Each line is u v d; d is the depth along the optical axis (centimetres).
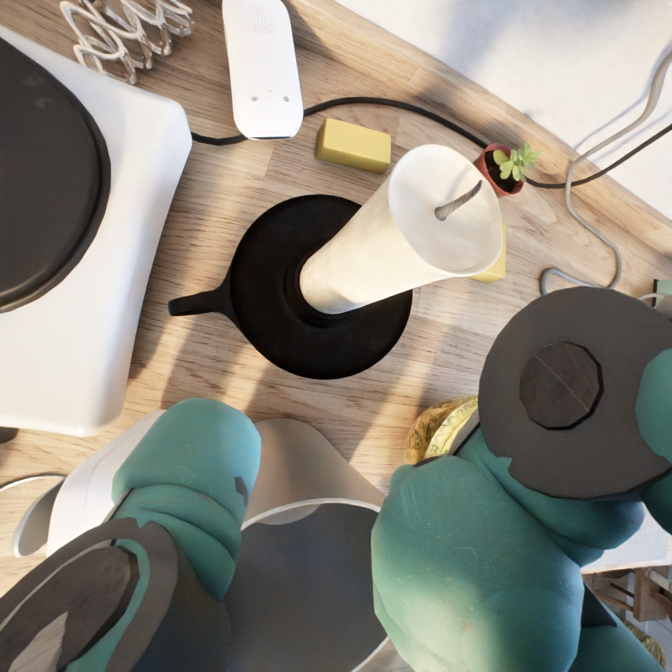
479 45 23.0
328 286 15.8
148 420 17.2
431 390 28.8
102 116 15.1
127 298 16.8
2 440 15.3
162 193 17.9
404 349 27.9
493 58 23.8
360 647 12.5
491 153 26.4
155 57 21.1
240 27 19.2
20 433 18.6
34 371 14.2
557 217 35.1
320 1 21.3
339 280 14.1
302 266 20.0
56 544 9.4
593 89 24.4
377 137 24.8
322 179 25.6
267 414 24.3
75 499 9.6
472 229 9.0
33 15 18.9
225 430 5.9
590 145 30.1
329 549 19.8
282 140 24.5
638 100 24.6
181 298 17.0
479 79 26.1
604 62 22.4
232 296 19.6
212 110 22.6
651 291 43.1
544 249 34.1
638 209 35.6
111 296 15.7
